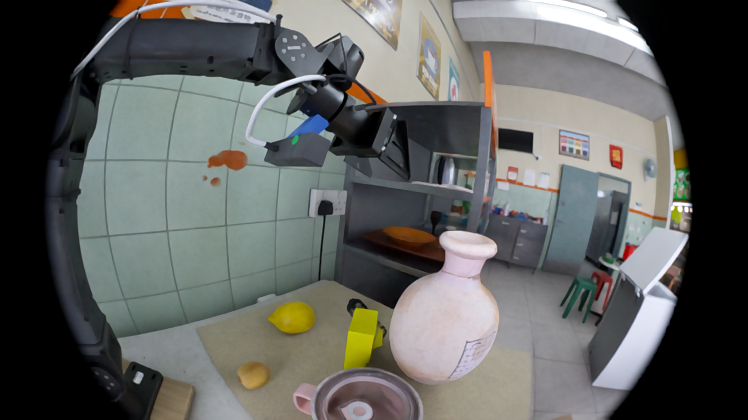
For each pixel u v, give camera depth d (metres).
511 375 0.272
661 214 1.118
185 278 0.357
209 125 0.359
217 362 0.244
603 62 1.170
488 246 0.248
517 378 0.259
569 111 2.564
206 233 0.399
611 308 0.804
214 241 0.419
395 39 0.842
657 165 1.227
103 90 0.124
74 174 0.050
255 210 0.505
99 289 0.158
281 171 0.550
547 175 3.009
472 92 2.709
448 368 0.221
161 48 0.082
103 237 0.182
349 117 0.264
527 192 3.265
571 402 0.469
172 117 0.283
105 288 0.174
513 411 0.181
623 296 0.681
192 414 0.121
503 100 3.362
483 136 0.498
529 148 3.136
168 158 0.298
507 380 0.261
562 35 1.106
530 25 1.253
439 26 1.342
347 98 0.255
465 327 0.225
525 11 1.152
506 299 2.072
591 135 2.333
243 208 0.475
